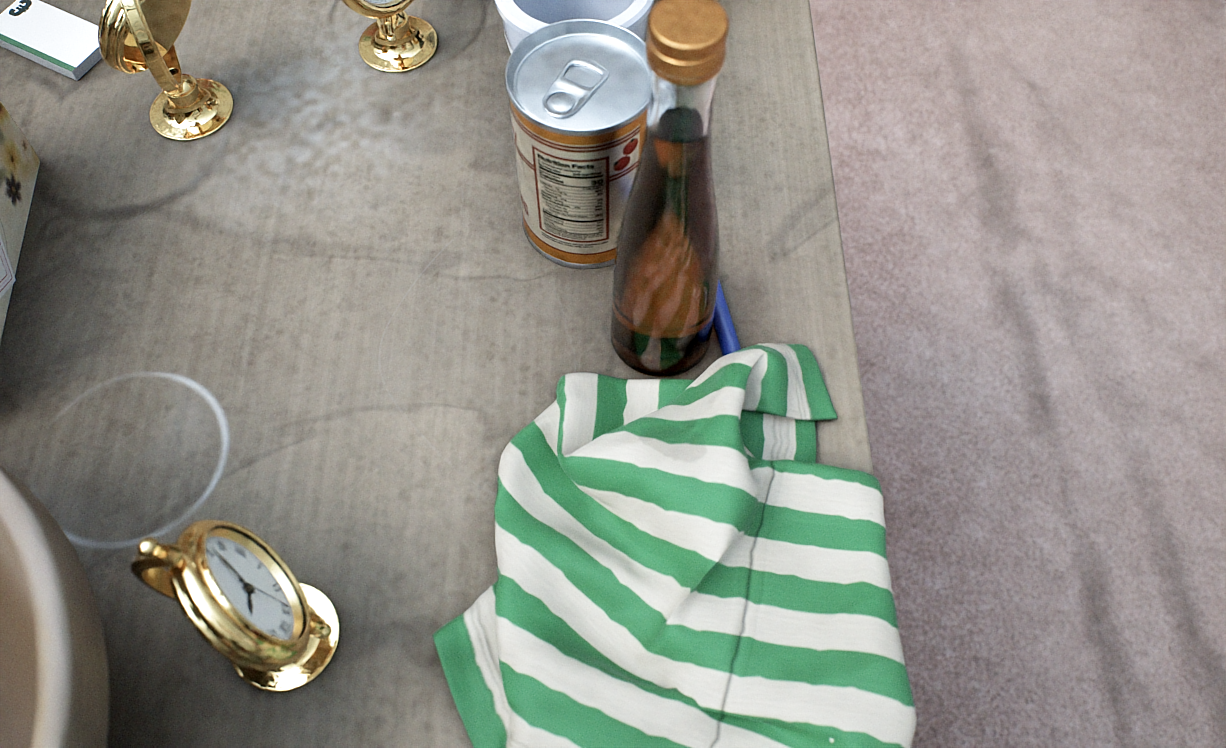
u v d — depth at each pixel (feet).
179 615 1.532
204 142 1.978
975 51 5.936
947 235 5.302
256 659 1.232
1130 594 4.383
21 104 2.028
